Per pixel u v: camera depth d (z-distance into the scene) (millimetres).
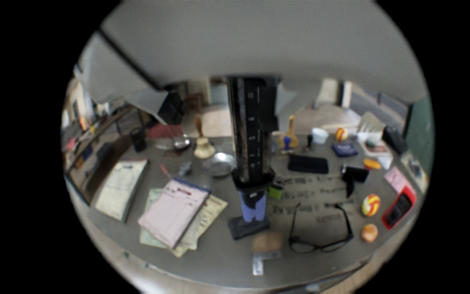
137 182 414
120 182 388
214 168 509
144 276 470
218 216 352
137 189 407
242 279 196
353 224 270
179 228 290
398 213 169
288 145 556
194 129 2718
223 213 361
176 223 302
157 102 86
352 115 3114
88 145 874
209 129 2684
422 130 619
